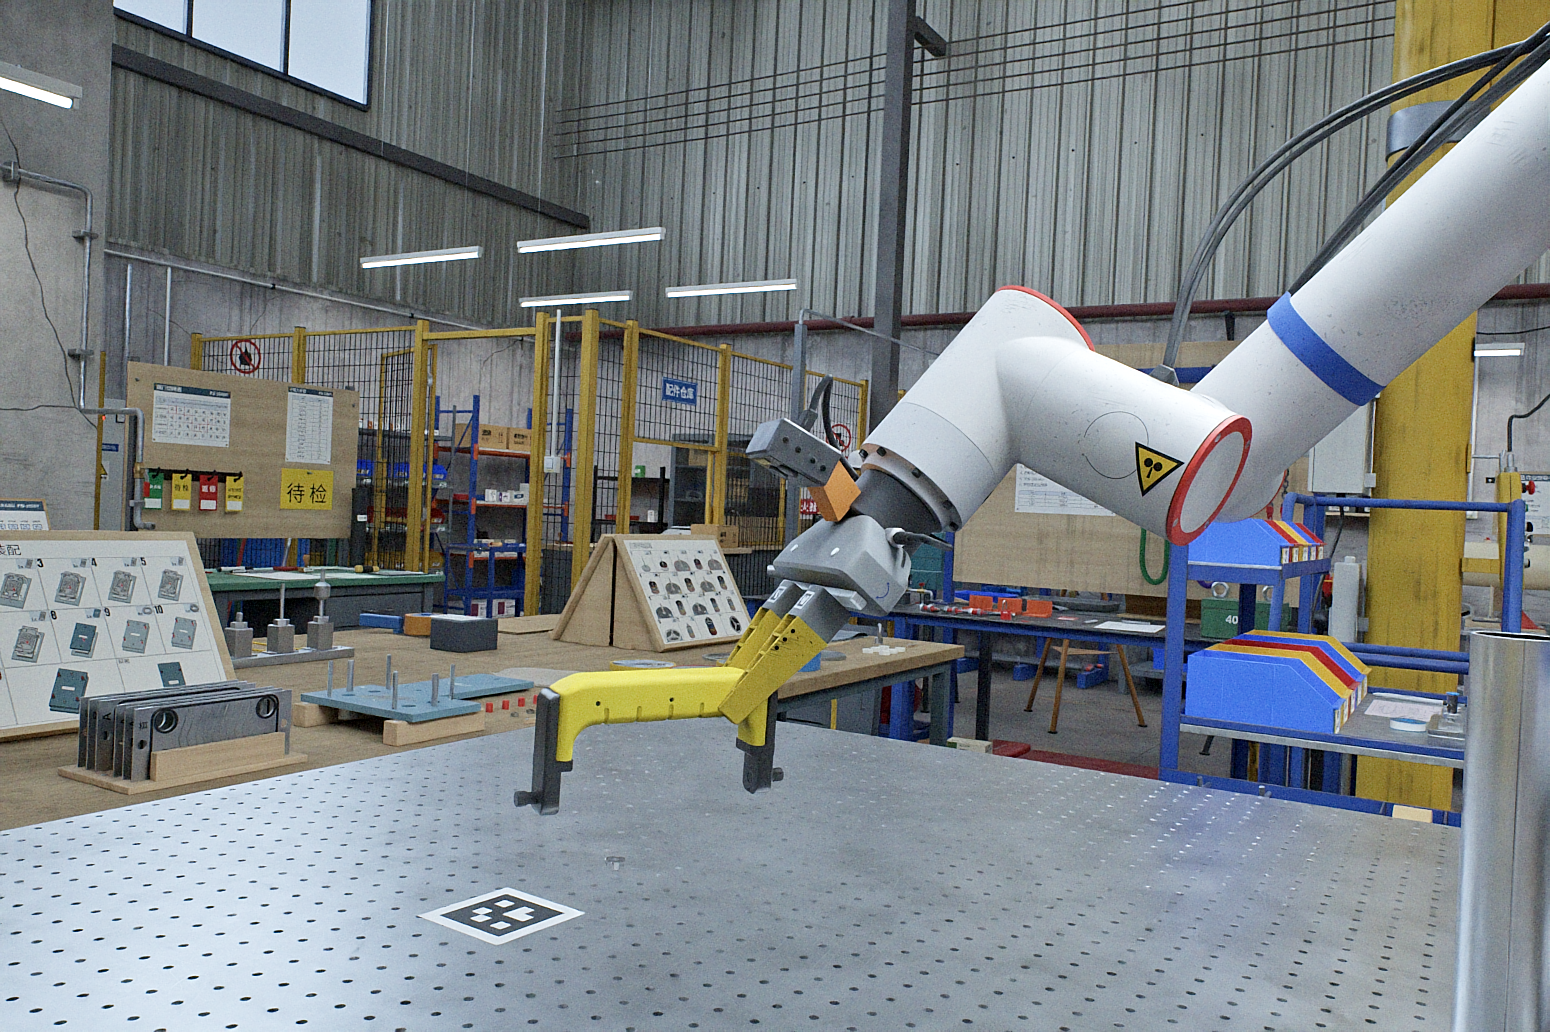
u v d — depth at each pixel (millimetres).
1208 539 1927
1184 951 812
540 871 921
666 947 776
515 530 10927
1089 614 4824
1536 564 5581
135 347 7789
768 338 10405
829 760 1377
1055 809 1194
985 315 716
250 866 902
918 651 3251
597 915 830
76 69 3954
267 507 4583
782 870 952
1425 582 3267
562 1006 682
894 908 873
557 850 978
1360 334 664
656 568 3106
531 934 788
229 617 8069
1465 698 2287
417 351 6957
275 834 987
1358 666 2374
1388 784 3306
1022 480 4892
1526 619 5424
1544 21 3502
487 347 10519
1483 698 550
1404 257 648
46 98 3512
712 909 853
